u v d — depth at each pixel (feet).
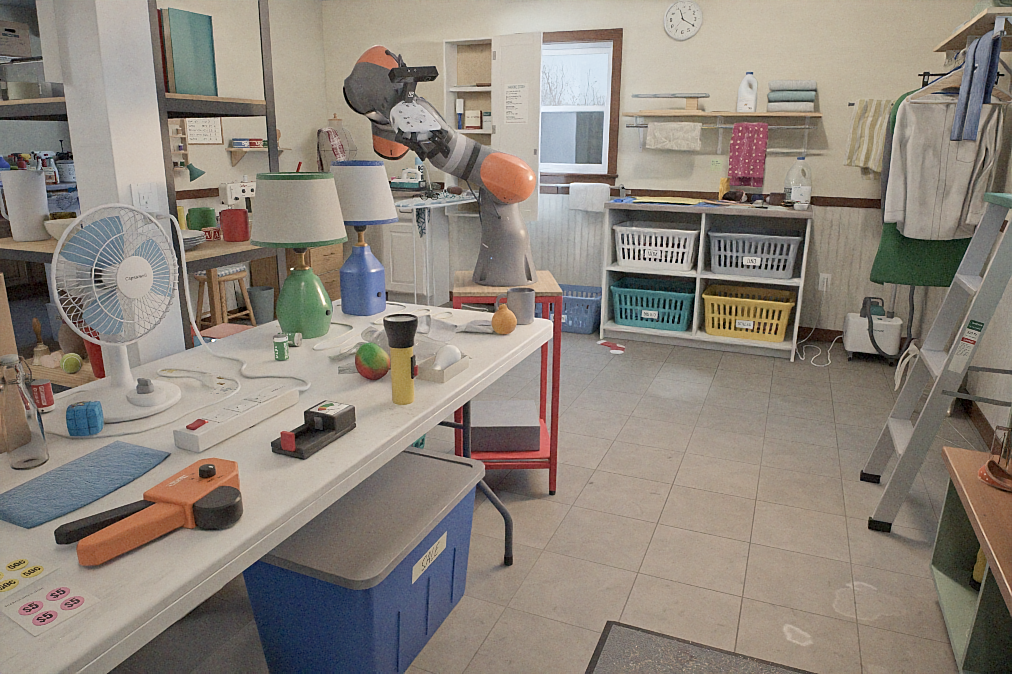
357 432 4.029
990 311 6.586
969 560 6.129
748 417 10.607
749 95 13.741
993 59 8.172
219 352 5.534
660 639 5.756
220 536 2.937
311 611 4.829
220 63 14.805
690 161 15.034
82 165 5.039
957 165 10.410
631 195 15.720
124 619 2.402
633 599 6.311
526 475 8.699
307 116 17.669
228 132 15.268
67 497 3.194
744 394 11.596
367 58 5.664
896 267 11.285
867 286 14.239
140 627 2.454
